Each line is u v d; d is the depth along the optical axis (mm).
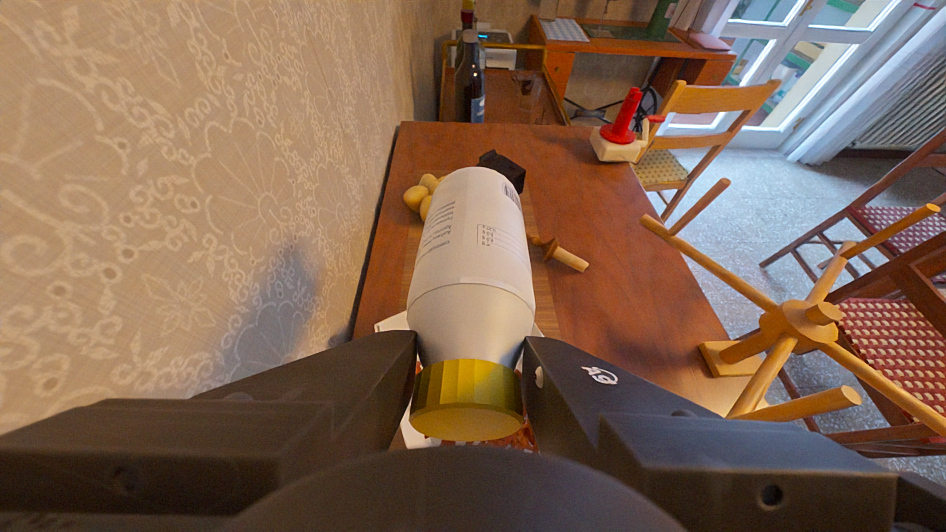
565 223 469
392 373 81
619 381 79
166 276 138
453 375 94
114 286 117
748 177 2094
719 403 318
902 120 1971
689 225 1752
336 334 321
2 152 89
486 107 1057
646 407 65
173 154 142
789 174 2151
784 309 261
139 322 126
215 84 167
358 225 393
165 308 137
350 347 92
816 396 162
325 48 303
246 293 188
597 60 1684
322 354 85
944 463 1072
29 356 94
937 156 1050
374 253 409
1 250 89
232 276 177
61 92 102
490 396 90
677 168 1290
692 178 1233
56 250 101
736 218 1818
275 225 218
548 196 507
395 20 633
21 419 92
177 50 144
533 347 104
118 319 118
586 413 60
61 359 101
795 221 1836
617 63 1703
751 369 331
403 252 414
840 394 152
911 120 1973
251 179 194
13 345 91
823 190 2057
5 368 89
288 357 233
